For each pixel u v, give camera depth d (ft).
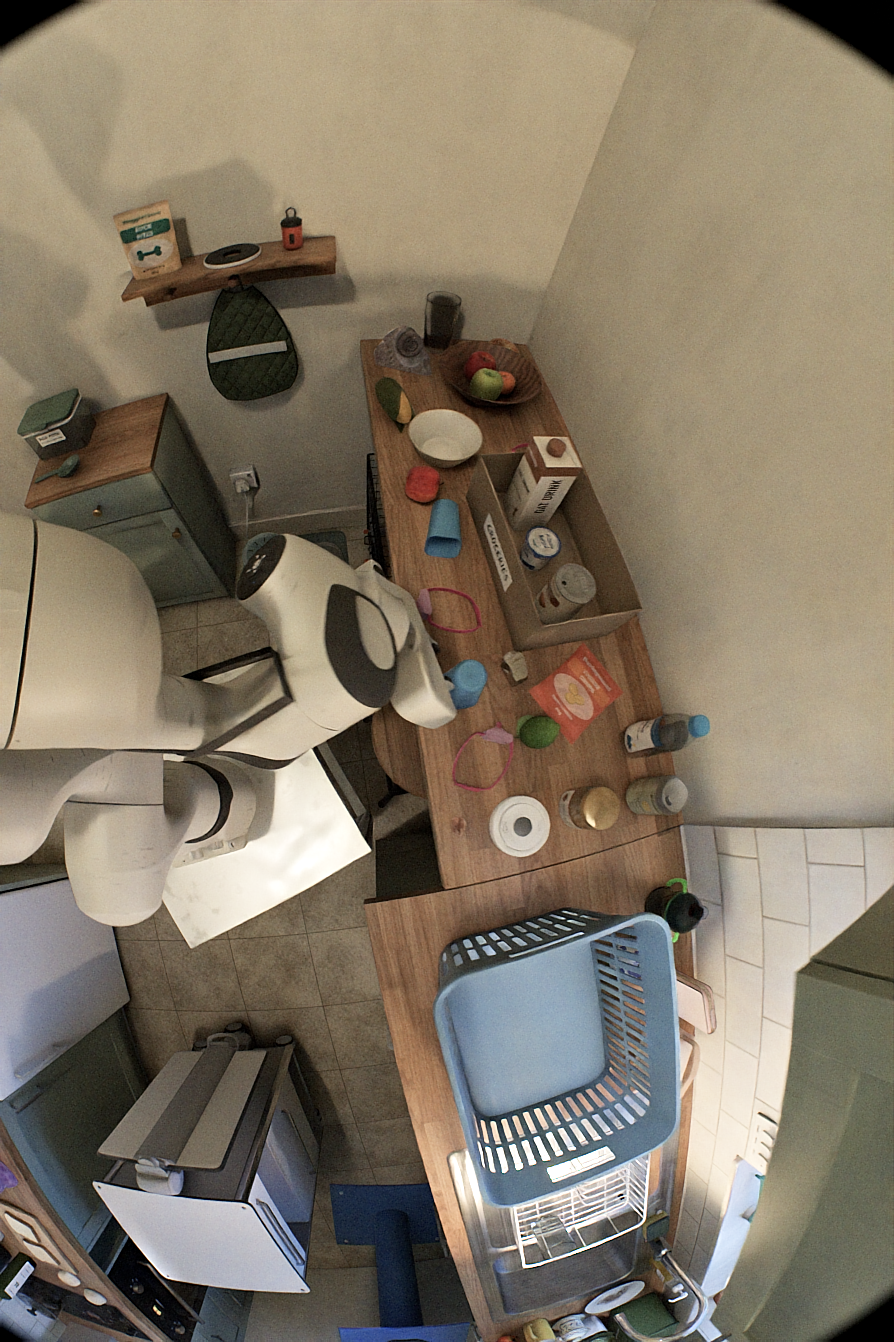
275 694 1.134
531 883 2.207
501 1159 1.736
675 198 1.159
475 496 2.546
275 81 0.782
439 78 0.912
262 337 2.683
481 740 2.362
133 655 0.557
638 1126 1.436
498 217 2.018
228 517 5.165
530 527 2.684
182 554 4.108
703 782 2.216
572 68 0.756
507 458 2.394
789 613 1.512
